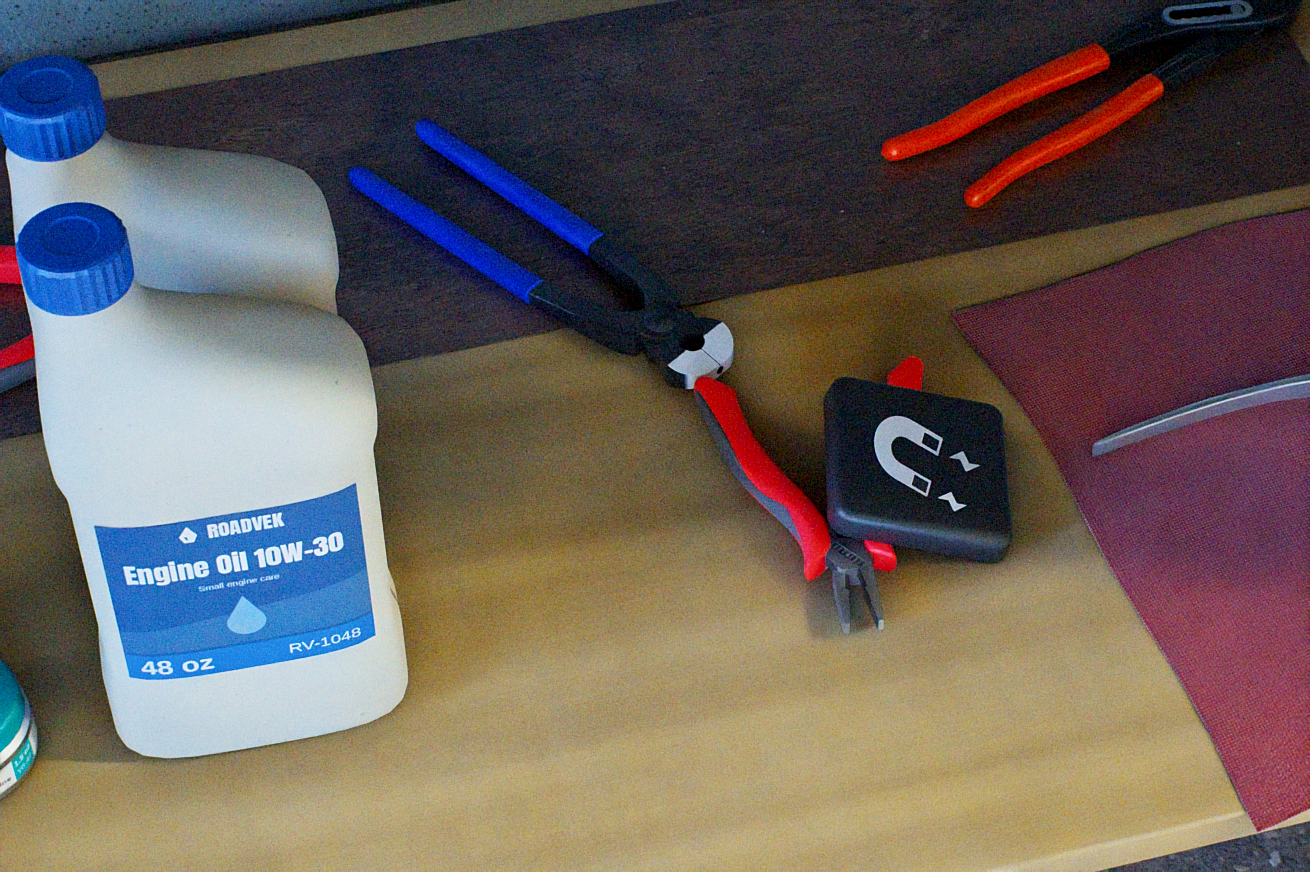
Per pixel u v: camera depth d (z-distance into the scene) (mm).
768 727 1148
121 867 1105
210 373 1003
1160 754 1138
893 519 1187
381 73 1425
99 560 1052
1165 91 1405
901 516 1189
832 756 1138
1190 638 1177
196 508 1032
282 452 1019
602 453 1250
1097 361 1285
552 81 1420
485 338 1298
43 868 1105
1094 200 1357
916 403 1231
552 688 1163
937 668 1168
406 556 1211
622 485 1238
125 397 997
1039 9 1455
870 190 1363
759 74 1422
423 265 1331
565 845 1110
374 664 1124
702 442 1254
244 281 1071
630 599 1194
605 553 1211
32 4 1435
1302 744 1140
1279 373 1278
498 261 1316
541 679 1166
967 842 1110
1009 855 1105
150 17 1460
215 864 1106
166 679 1101
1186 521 1220
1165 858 1376
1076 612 1187
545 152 1384
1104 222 1347
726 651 1175
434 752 1141
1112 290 1316
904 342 1295
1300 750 1138
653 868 1103
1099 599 1192
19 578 1205
